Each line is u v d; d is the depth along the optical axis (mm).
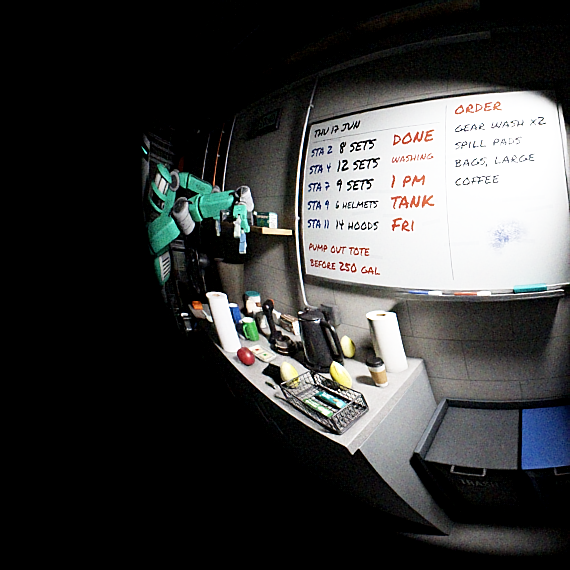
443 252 872
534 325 836
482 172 940
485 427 577
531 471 354
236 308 430
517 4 2574
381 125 969
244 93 992
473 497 288
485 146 961
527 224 905
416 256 864
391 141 955
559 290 790
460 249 877
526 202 922
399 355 665
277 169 916
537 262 877
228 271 531
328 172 916
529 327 833
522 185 934
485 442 485
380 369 525
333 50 1081
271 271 789
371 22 990
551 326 836
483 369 783
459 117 984
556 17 1067
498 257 877
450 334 813
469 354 797
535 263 876
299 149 917
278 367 317
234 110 935
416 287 837
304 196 885
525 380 777
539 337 825
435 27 1039
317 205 881
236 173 889
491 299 776
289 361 408
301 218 857
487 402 726
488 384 766
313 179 905
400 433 392
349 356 625
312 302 785
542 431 555
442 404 671
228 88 940
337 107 999
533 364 796
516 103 1003
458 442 467
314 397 299
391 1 1059
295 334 626
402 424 431
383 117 977
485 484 325
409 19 1055
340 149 941
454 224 896
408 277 844
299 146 949
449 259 868
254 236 819
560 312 849
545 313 847
